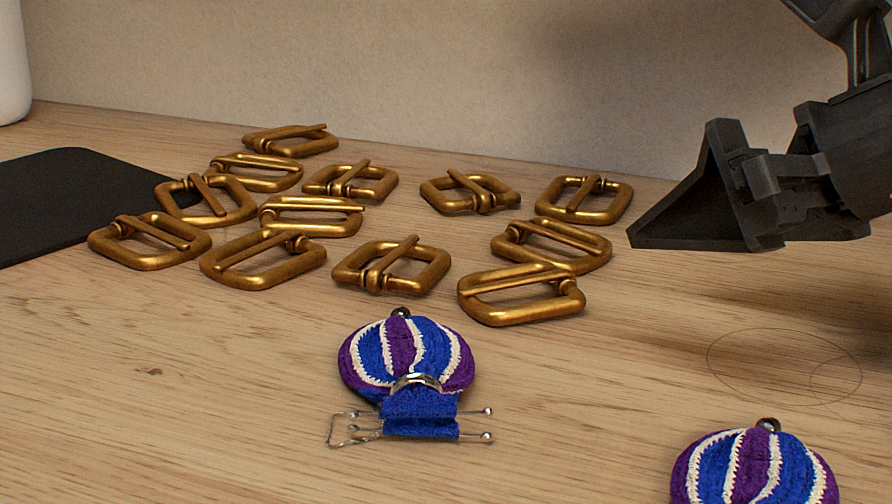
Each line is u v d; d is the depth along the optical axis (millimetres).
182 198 765
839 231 567
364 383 523
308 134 901
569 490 463
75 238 698
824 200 506
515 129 858
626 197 759
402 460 482
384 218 744
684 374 554
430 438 499
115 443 493
